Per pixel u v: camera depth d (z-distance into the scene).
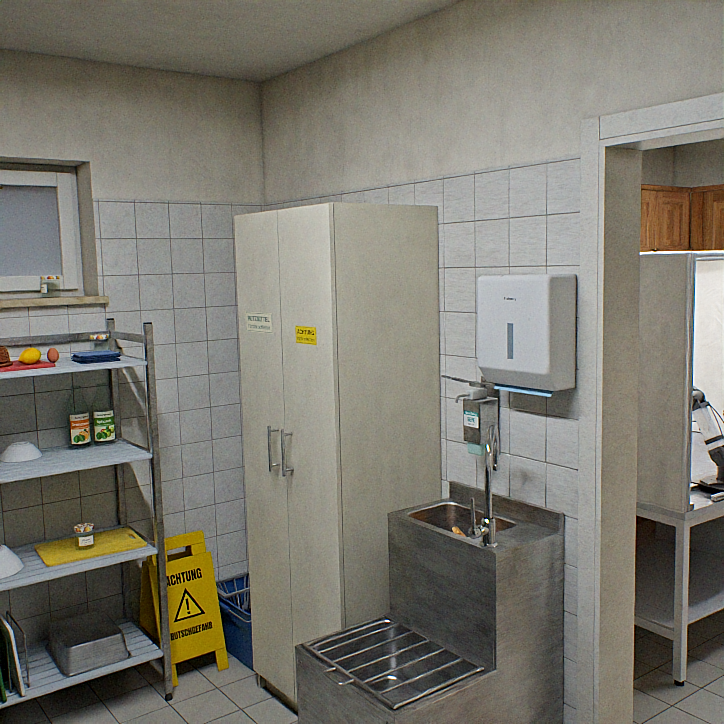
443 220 2.791
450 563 2.461
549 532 2.465
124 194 3.374
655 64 2.097
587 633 2.429
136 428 3.480
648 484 3.209
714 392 4.417
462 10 2.635
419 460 2.845
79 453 3.125
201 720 3.045
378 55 3.002
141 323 3.457
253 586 3.188
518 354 2.386
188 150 3.527
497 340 2.450
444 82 2.733
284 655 3.033
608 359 2.311
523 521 2.576
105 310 3.359
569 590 2.482
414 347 2.789
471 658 2.407
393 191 2.992
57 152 3.200
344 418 2.635
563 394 2.432
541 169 2.422
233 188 3.670
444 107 2.744
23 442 3.102
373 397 2.699
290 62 3.356
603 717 2.438
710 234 5.164
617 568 2.419
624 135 2.174
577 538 2.438
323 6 2.646
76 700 3.210
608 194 2.251
